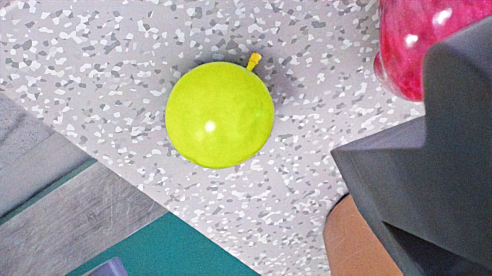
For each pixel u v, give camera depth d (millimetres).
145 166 309
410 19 250
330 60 289
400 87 266
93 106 281
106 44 263
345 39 283
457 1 248
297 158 325
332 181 341
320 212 355
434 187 59
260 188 334
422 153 57
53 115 280
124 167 307
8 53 257
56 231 1524
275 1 264
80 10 251
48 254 1502
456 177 52
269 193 337
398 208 79
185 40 268
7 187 1600
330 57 288
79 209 1518
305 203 348
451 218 59
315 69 291
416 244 89
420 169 61
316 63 289
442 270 84
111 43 263
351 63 292
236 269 1222
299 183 337
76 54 263
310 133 315
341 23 277
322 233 367
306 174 333
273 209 346
